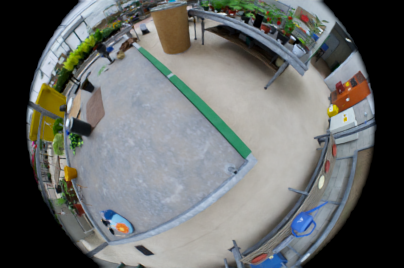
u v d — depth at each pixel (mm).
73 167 337
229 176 361
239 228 794
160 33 1093
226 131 374
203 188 350
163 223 296
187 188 351
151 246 662
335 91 1117
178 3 720
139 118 432
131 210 308
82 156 370
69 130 248
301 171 949
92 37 689
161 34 1109
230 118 1181
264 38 699
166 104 448
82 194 285
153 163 378
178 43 1313
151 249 635
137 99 461
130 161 377
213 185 353
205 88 1299
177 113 435
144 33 1911
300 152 1030
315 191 512
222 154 386
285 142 1083
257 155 1055
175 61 1468
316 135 1083
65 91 803
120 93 480
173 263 534
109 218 222
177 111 437
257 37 739
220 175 364
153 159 382
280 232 429
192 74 1372
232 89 1293
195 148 394
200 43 1620
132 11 1881
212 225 829
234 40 1186
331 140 660
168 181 358
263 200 893
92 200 289
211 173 367
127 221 274
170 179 360
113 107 455
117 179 350
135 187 345
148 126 421
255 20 656
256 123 1160
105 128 421
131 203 320
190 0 1250
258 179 977
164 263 512
